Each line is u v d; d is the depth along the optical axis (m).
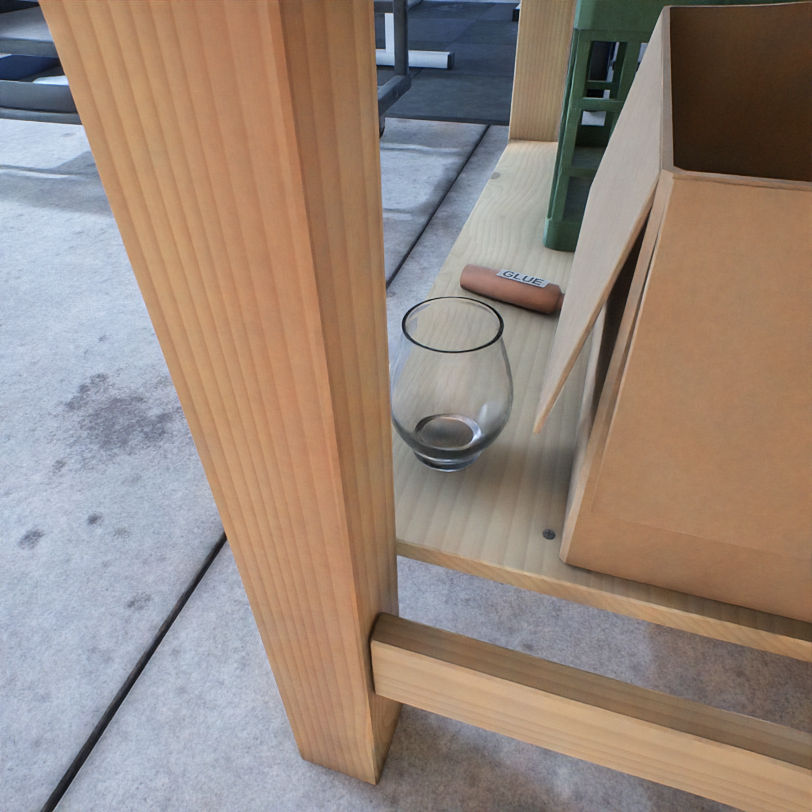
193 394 0.248
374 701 0.422
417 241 1.242
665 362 0.243
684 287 0.231
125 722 0.550
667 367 0.243
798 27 0.440
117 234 1.284
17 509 0.738
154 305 0.222
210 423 0.257
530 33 0.858
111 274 1.159
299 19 0.156
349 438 0.258
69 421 0.853
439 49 2.407
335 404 0.233
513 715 0.368
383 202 1.374
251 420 0.247
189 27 0.154
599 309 0.265
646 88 0.370
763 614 0.352
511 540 0.395
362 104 0.205
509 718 0.372
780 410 0.237
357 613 0.330
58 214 1.368
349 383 0.244
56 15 0.162
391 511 0.361
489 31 2.631
